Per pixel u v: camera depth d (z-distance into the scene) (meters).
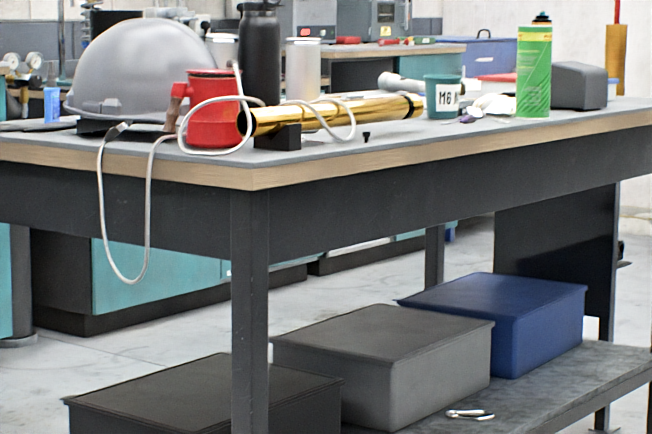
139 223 2.037
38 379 3.755
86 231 2.113
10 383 3.713
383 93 3.169
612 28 3.249
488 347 2.829
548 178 2.563
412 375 2.574
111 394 2.286
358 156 1.998
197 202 1.956
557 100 2.716
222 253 1.938
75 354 4.024
